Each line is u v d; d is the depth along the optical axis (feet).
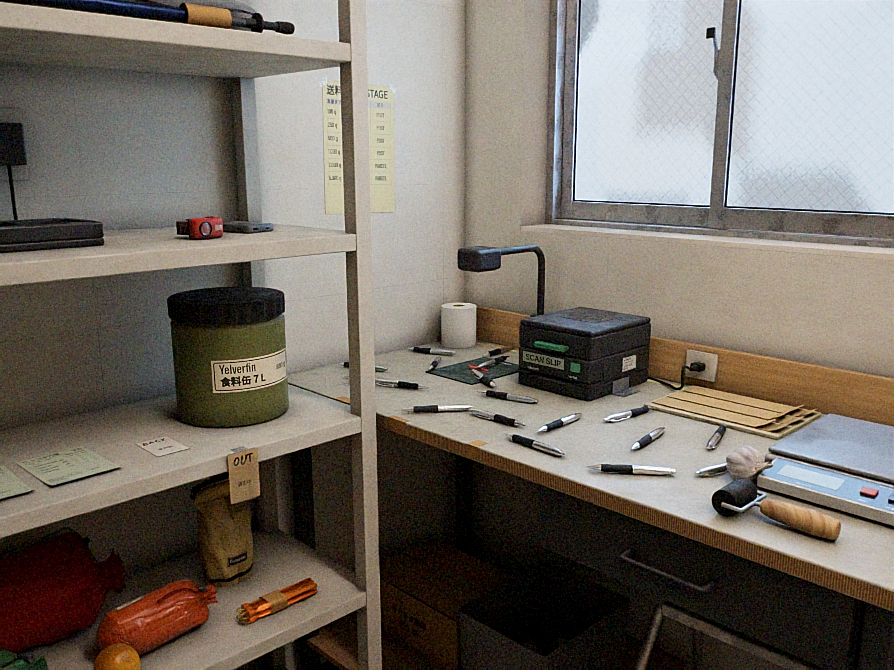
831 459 3.908
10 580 4.425
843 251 4.938
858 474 3.808
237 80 5.343
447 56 6.758
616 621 5.627
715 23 5.753
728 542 3.482
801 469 3.902
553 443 4.575
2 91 4.502
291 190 5.905
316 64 4.604
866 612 3.187
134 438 4.578
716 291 5.578
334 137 6.091
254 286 5.639
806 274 5.120
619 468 4.117
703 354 5.589
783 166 5.490
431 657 6.079
